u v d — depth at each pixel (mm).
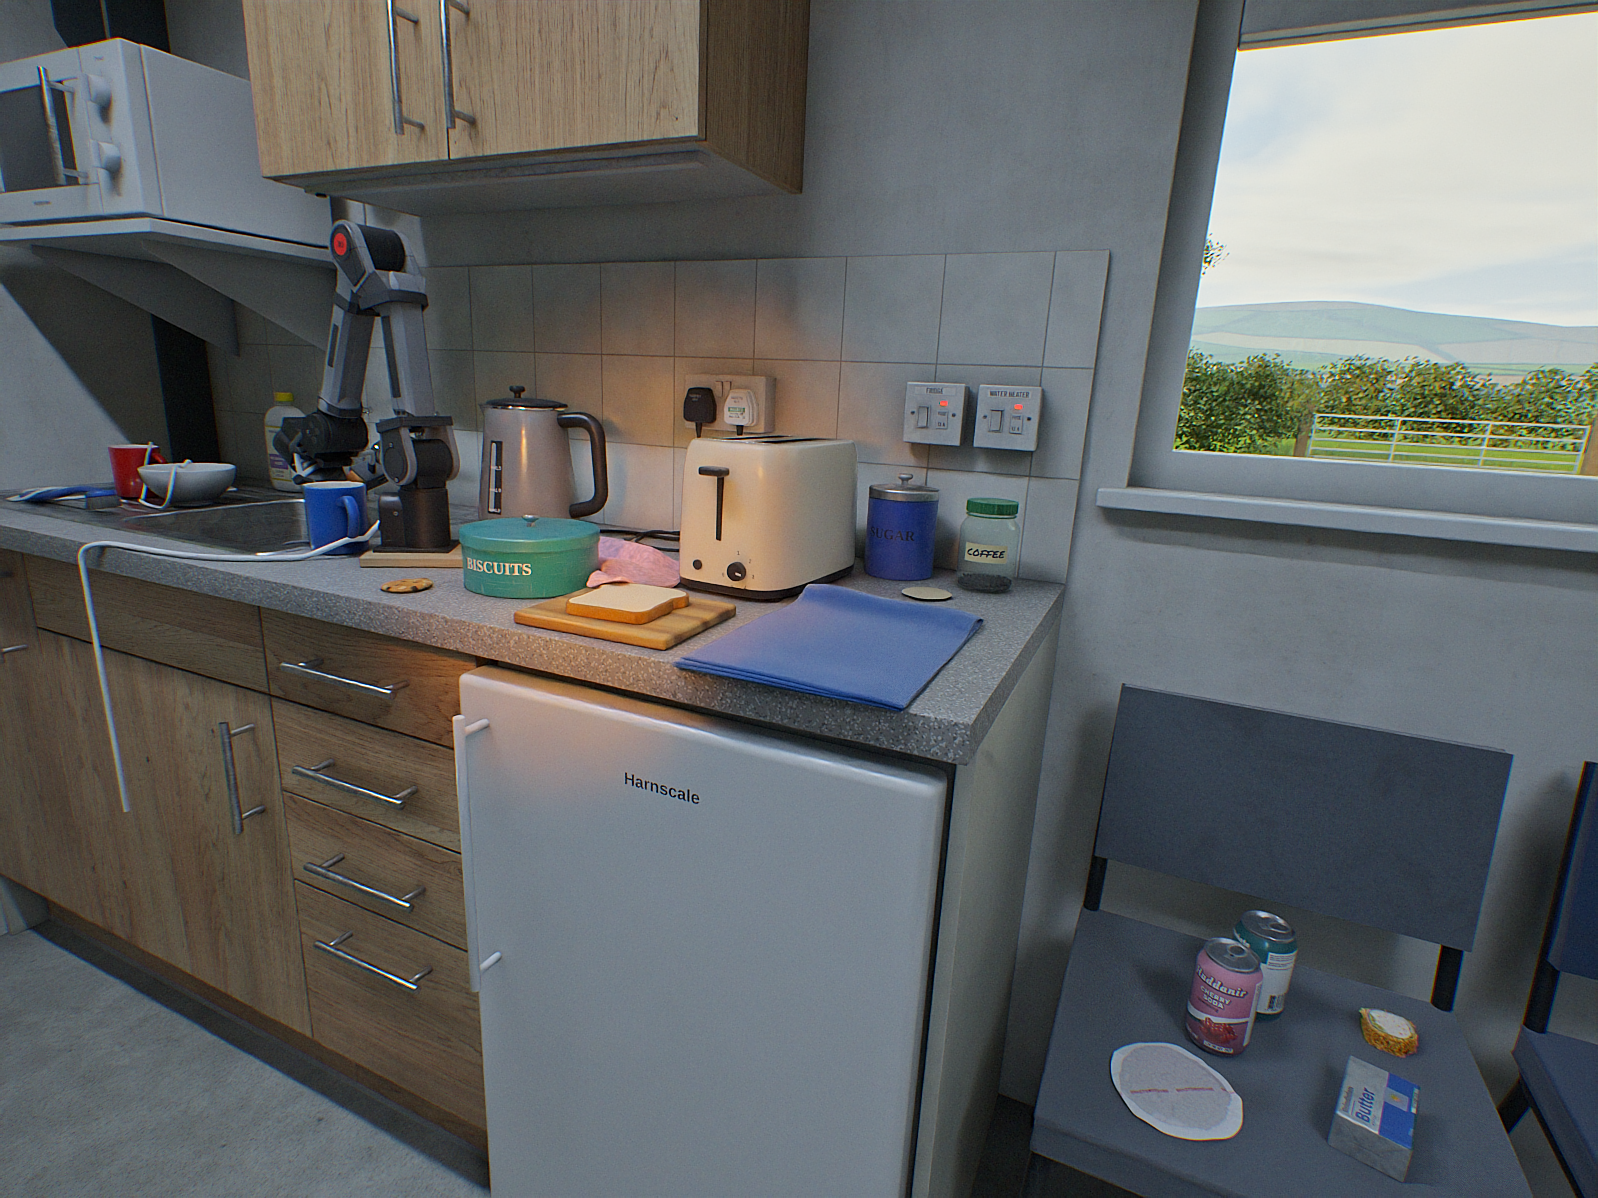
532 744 888
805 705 733
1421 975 1111
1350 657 1067
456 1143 1293
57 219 1423
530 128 1071
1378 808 995
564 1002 956
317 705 1101
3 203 1470
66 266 1547
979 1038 1052
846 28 1165
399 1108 1341
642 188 1251
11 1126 1290
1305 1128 830
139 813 1370
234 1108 1338
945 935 768
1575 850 945
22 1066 1399
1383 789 993
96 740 1379
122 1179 1214
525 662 867
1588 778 943
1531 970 1056
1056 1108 841
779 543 1001
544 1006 973
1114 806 1124
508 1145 1063
